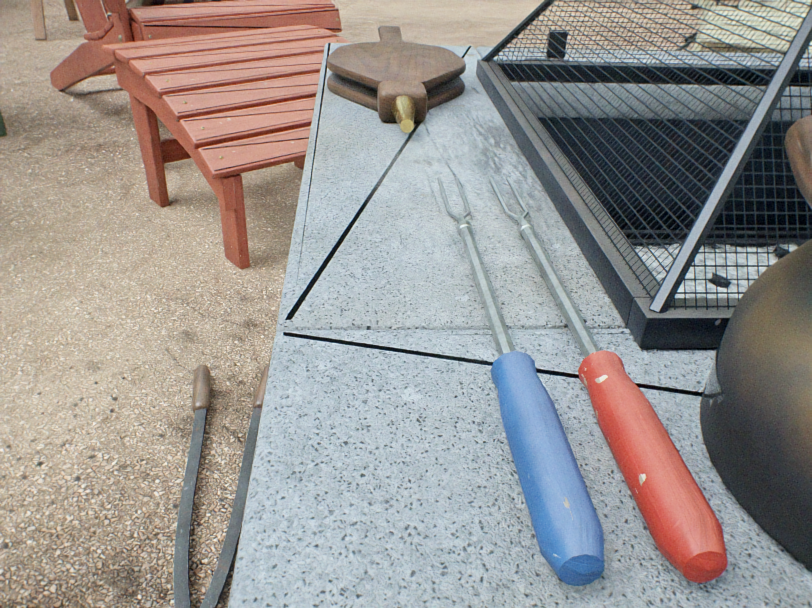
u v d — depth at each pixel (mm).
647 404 316
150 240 1466
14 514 841
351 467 311
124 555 796
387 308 425
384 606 252
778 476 269
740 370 291
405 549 274
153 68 1353
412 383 363
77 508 852
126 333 1172
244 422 993
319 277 455
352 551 272
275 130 1342
